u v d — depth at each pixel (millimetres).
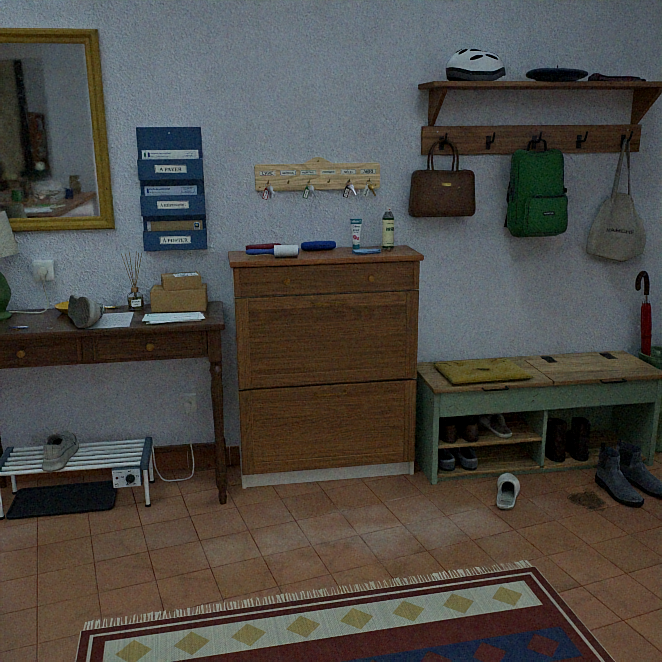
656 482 3180
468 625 2348
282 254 3014
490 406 3226
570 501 3126
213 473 3409
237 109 3076
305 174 3175
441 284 3433
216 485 3107
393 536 2870
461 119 3240
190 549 2793
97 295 3189
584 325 3612
